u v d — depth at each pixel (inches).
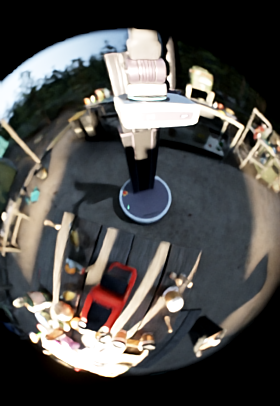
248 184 43.14
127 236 17.09
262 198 36.28
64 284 14.76
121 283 9.33
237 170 48.48
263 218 31.66
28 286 38.04
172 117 9.16
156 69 4.32
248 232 33.40
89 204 54.09
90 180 59.89
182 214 45.41
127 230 46.58
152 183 37.99
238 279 25.29
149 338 7.27
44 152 80.52
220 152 47.74
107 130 79.07
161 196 40.03
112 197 53.61
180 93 30.97
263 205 34.43
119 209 50.74
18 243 51.86
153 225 45.74
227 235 37.03
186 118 9.28
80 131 69.98
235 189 44.32
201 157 55.84
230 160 52.26
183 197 48.26
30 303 7.51
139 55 2.78
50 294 13.55
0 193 65.41
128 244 16.58
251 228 33.46
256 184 41.27
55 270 16.00
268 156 22.89
